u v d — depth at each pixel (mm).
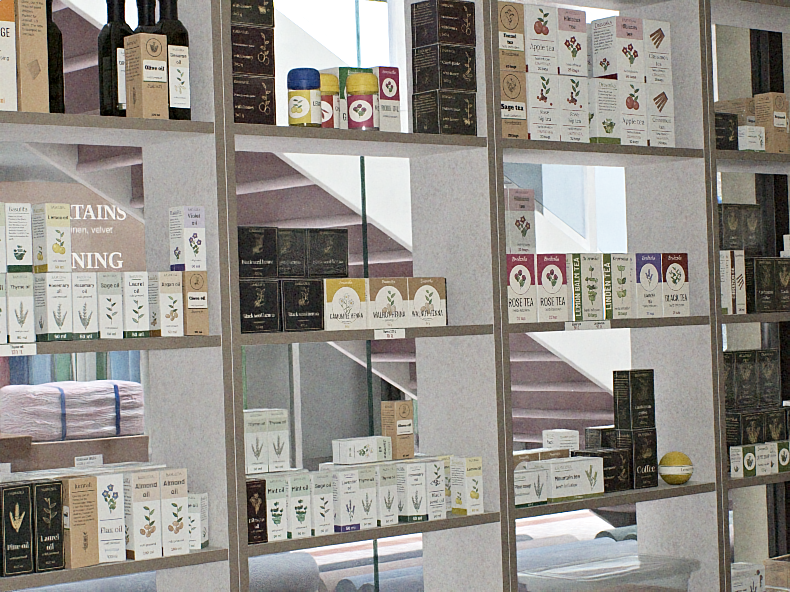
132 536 2553
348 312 2834
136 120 2566
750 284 3517
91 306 2521
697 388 3422
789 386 3997
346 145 2911
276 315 2737
